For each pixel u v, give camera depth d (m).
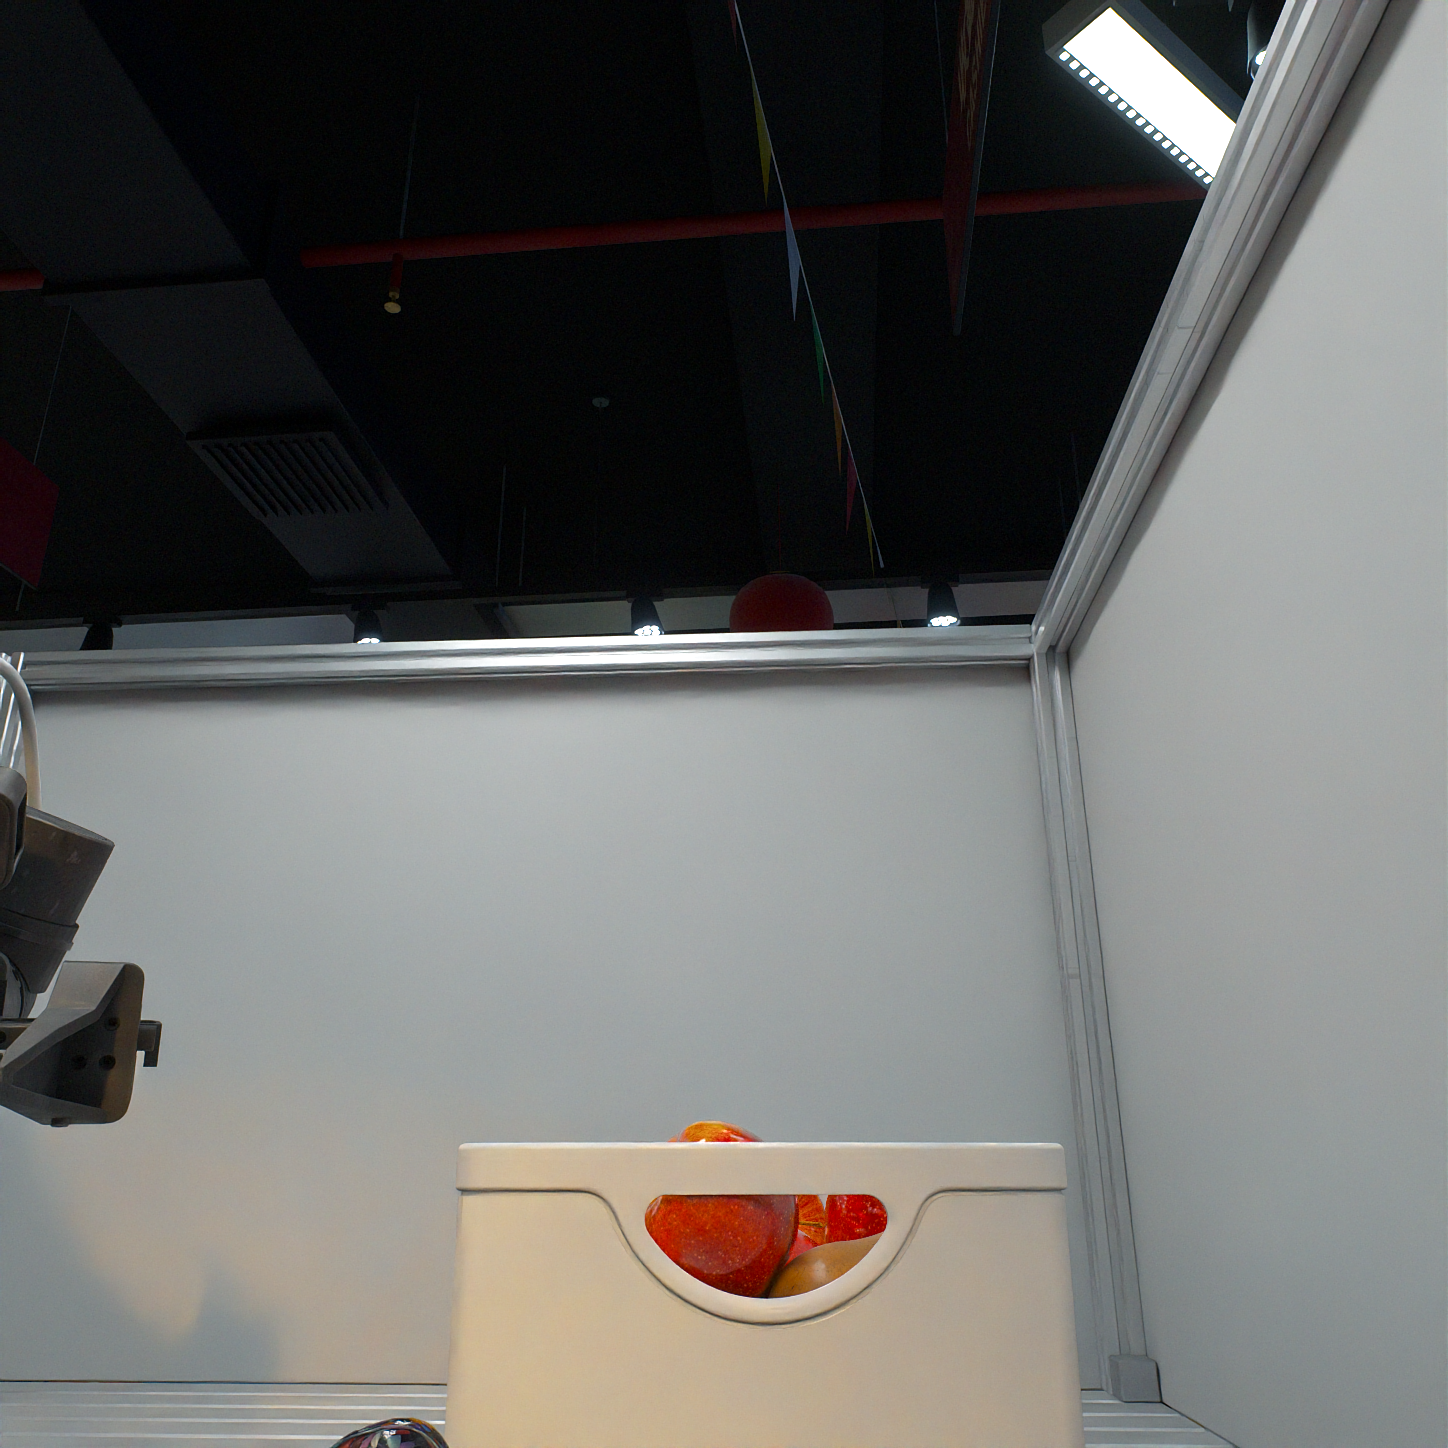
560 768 1.113
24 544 2.627
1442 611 0.465
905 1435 0.459
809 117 2.292
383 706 1.147
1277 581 0.621
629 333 3.326
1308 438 0.581
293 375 2.539
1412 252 0.481
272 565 4.561
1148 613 0.845
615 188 2.844
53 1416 0.807
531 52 2.503
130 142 1.973
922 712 1.111
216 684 1.157
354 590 3.408
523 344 3.369
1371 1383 0.538
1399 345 0.493
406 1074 1.023
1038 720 1.090
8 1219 1.001
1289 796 0.612
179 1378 0.951
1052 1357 0.472
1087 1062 0.965
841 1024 1.016
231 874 1.096
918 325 3.296
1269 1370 0.656
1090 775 1.019
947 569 3.266
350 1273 0.970
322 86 2.580
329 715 1.147
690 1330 0.468
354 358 2.711
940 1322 0.473
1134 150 2.741
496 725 1.133
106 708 1.164
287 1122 1.015
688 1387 0.461
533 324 3.291
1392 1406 0.520
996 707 1.109
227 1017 1.050
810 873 1.064
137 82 1.883
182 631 3.936
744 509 4.189
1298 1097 0.610
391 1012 1.043
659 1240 0.483
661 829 1.087
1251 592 0.656
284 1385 0.934
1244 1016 0.681
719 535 4.355
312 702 1.153
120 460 3.903
